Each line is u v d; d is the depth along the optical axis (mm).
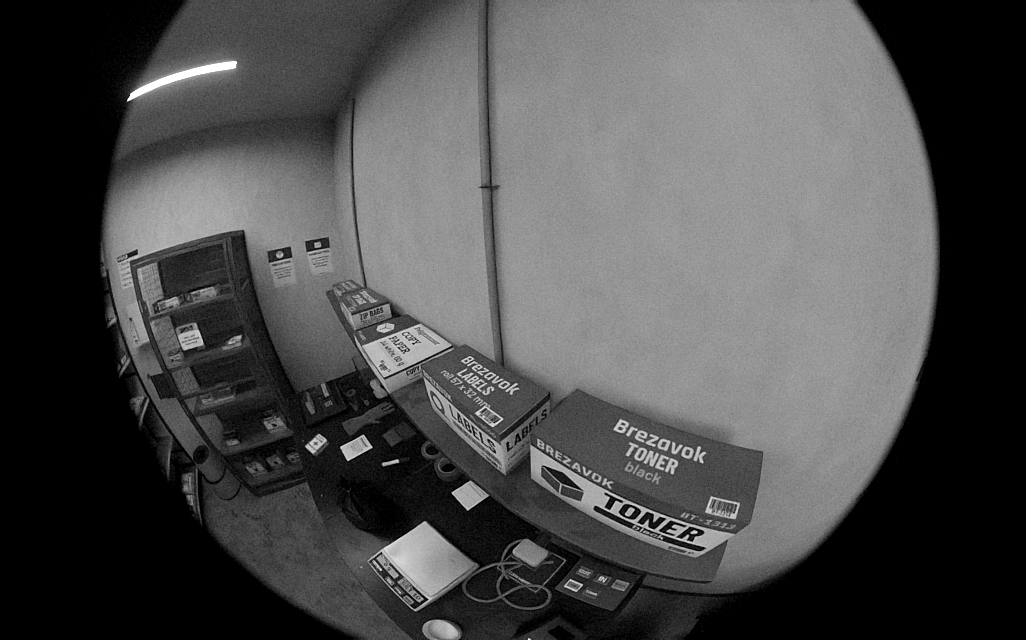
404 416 1039
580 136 336
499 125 428
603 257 352
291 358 1346
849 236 113
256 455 716
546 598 218
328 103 1193
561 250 397
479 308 569
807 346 162
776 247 193
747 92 174
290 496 685
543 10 310
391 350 586
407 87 630
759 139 183
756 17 118
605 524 195
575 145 344
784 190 175
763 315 211
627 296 337
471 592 236
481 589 252
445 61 496
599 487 196
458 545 421
